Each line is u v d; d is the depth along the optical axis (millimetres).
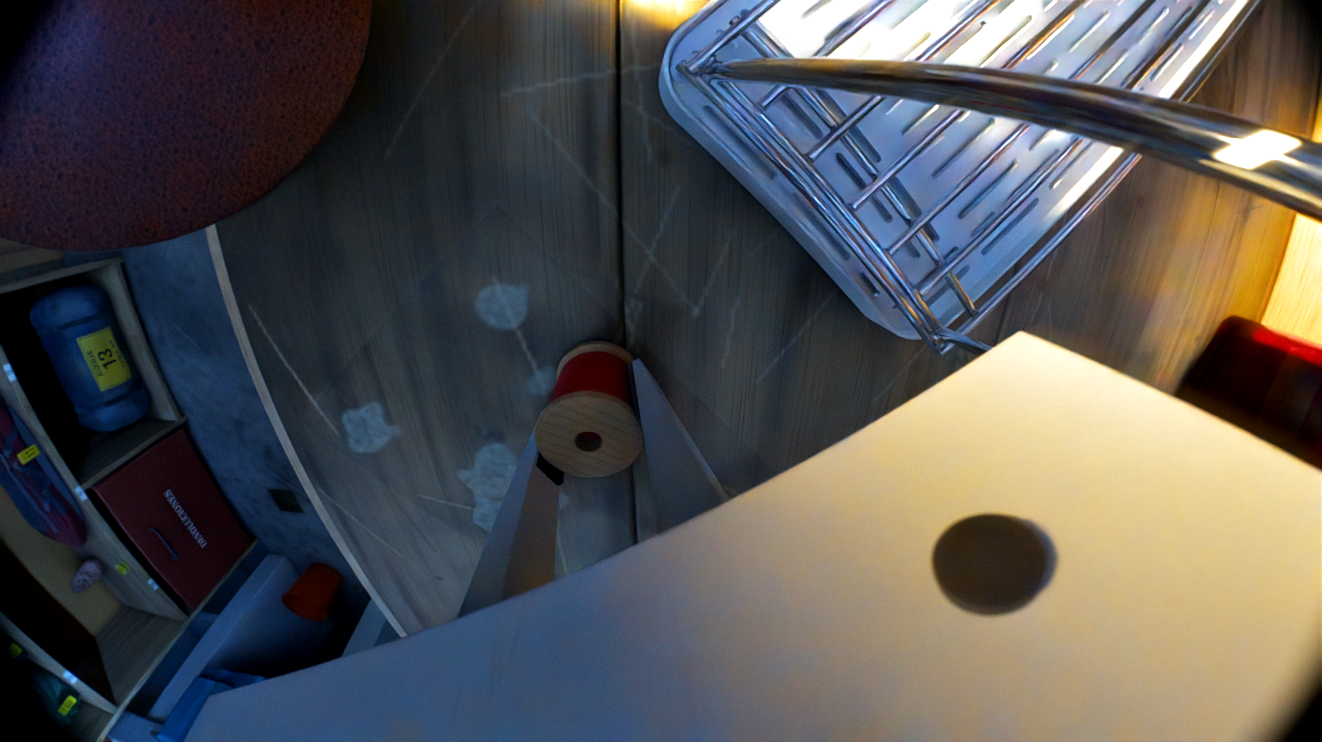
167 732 559
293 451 149
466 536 175
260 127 53
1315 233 137
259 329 126
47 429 699
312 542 1314
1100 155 113
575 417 104
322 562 1364
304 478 155
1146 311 163
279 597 1247
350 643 1052
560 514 174
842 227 97
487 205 120
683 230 130
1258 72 111
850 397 163
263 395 137
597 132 115
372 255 122
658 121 116
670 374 151
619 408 105
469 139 111
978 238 98
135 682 629
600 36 103
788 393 159
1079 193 115
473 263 127
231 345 973
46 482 570
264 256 116
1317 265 139
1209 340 181
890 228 119
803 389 159
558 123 113
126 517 762
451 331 135
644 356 147
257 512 1236
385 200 116
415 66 100
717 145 104
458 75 103
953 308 132
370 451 152
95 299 752
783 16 92
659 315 141
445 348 138
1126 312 162
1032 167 114
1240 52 107
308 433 146
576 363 128
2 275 562
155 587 805
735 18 75
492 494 166
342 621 1543
